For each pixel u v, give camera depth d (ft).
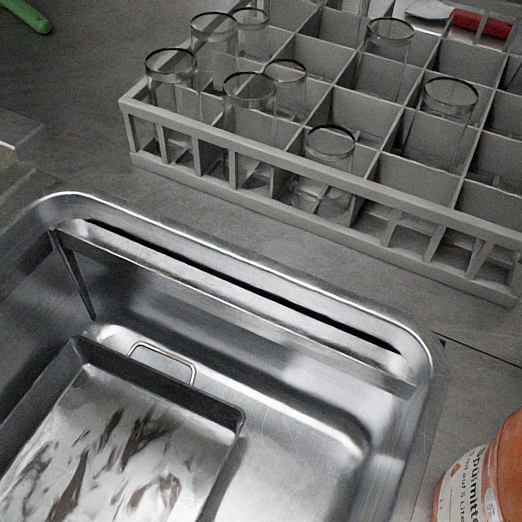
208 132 1.843
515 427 0.985
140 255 2.081
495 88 2.244
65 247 2.252
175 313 2.486
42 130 2.237
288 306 1.978
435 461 1.468
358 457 2.408
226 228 1.992
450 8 3.021
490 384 1.622
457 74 2.593
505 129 2.347
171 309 2.475
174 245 2.037
